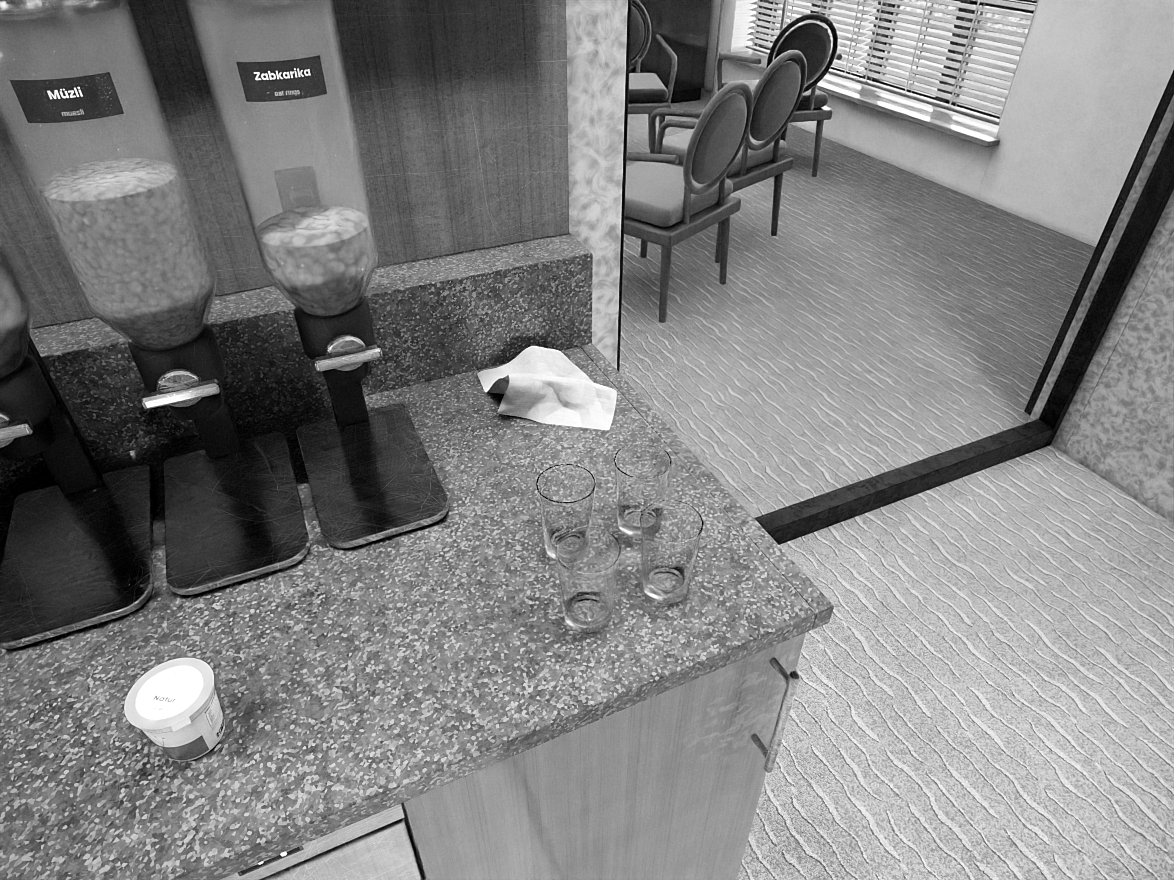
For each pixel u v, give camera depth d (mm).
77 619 773
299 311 833
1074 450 2428
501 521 912
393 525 884
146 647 764
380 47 953
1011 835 1492
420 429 1061
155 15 841
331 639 773
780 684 920
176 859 601
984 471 2391
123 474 957
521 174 1127
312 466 970
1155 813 1527
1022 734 1666
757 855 1461
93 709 708
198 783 651
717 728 913
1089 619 1921
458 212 1118
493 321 1151
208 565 833
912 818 1518
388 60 966
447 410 1098
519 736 688
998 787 1570
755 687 895
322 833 641
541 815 845
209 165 946
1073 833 1495
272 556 844
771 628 785
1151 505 2245
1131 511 2244
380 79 974
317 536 891
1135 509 2251
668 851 1070
